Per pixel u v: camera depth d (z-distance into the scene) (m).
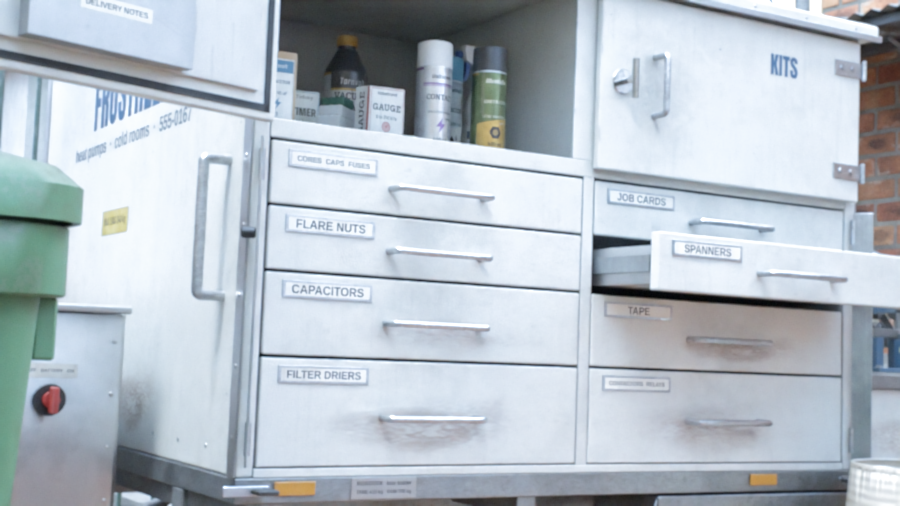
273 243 2.021
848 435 2.653
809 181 2.607
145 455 2.332
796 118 2.597
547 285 2.288
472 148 2.221
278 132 2.035
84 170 2.827
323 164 2.070
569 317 2.309
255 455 1.993
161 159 2.385
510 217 2.254
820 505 2.601
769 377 2.550
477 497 2.191
